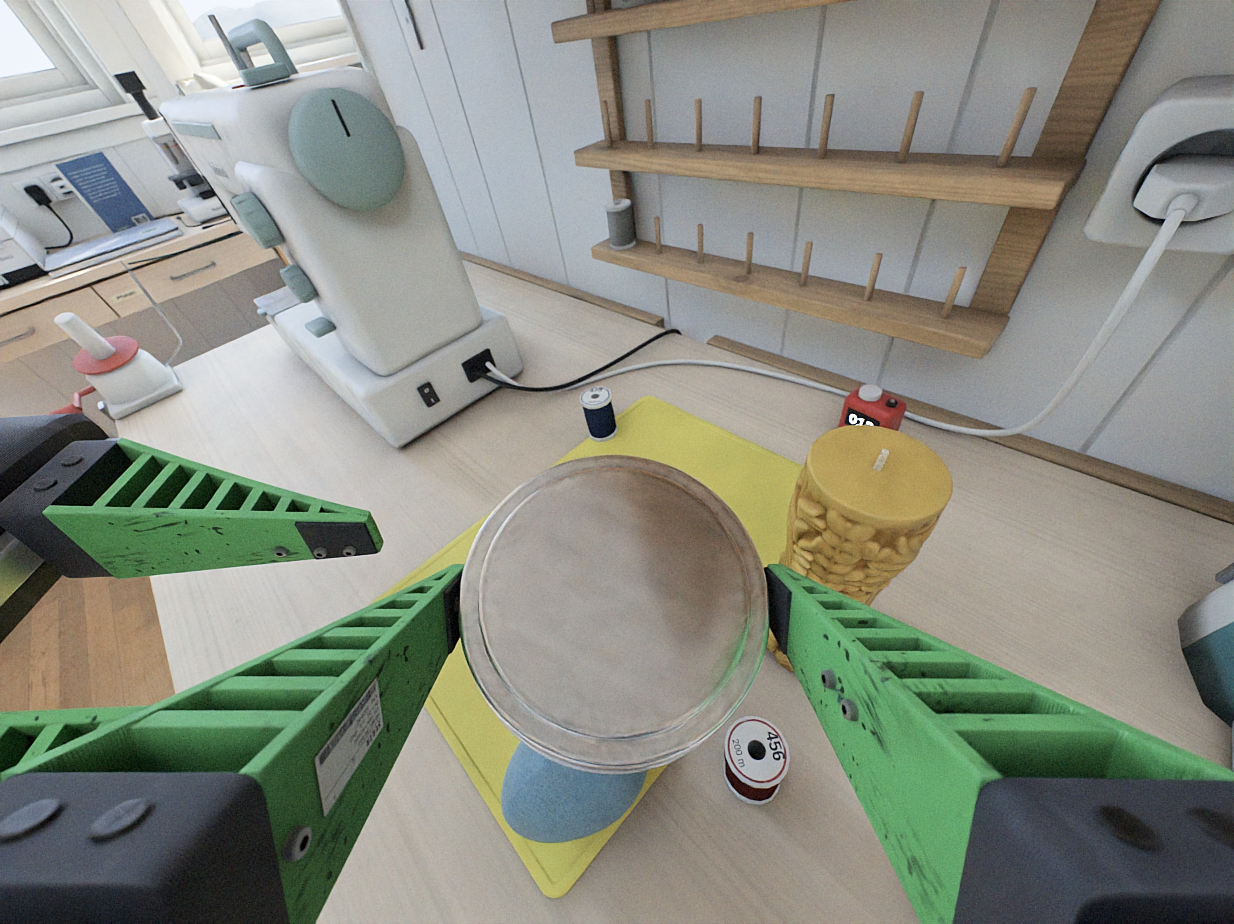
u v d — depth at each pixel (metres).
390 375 0.442
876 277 0.358
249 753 0.065
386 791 0.267
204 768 0.065
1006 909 0.051
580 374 0.533
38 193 1.380
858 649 0.083
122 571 0.137
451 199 0.813
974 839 0.055
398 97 0.746
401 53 0.674
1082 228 0.289
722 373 0.493
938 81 0.296
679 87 0.416
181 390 0.660
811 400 0.442
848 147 0.351
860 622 0.097
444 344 0.464
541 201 0.643
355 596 0.366
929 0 0.279
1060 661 0.261
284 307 0.606
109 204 1.423
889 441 0.183
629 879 0.225
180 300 1.737
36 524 0.122
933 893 0.062
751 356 0.509
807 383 0.454
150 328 1.714
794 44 0.338
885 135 0.331
